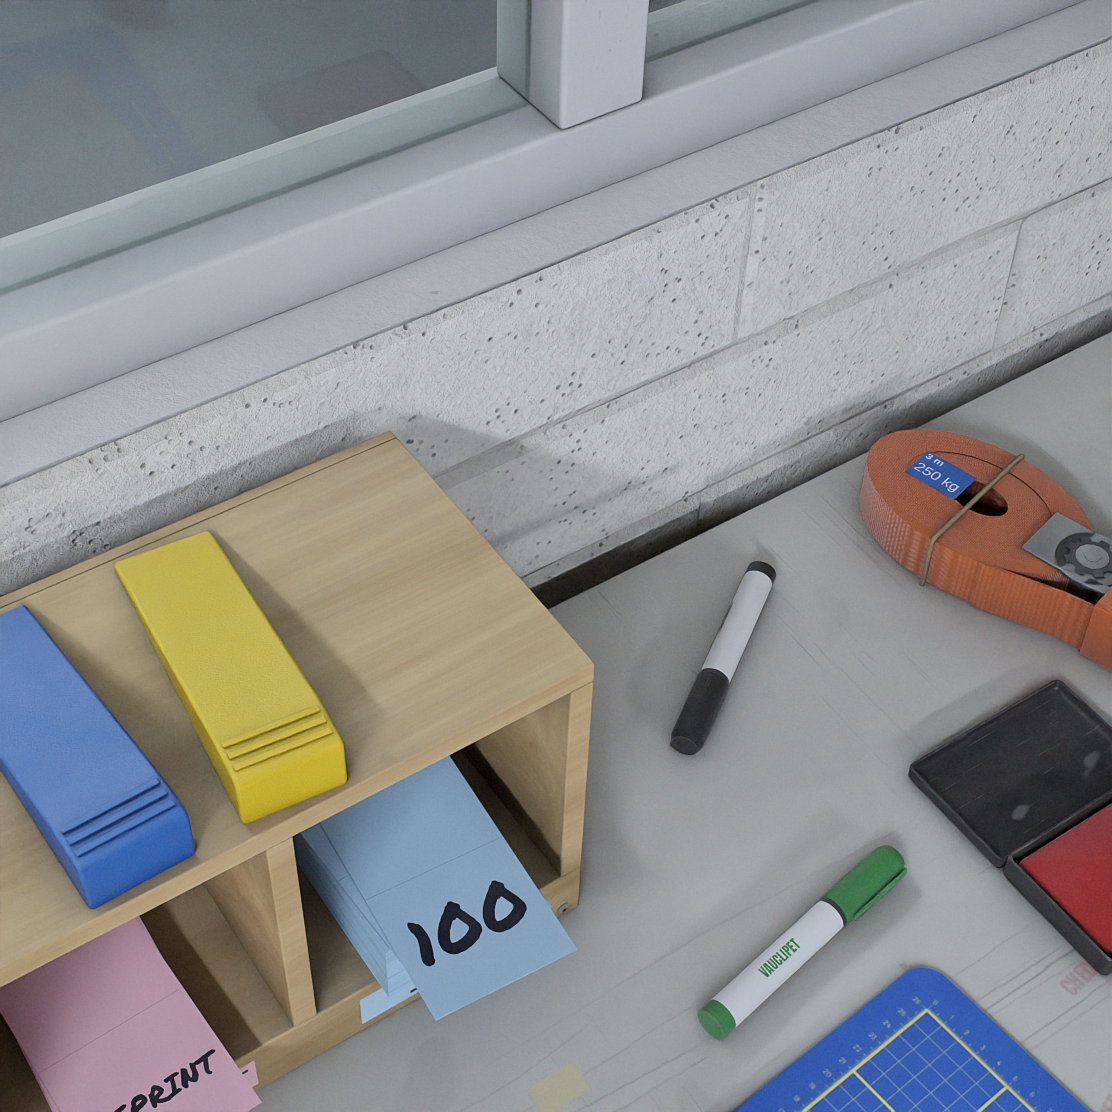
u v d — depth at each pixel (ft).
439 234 2.924
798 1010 2.860
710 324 3.271
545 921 2.664
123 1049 2.598
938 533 3.388
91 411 2.684
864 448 3.865
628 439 3.354
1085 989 2.898
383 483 2.739
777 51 3.117
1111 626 3.267
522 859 2.894
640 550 3.614
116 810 2.229
